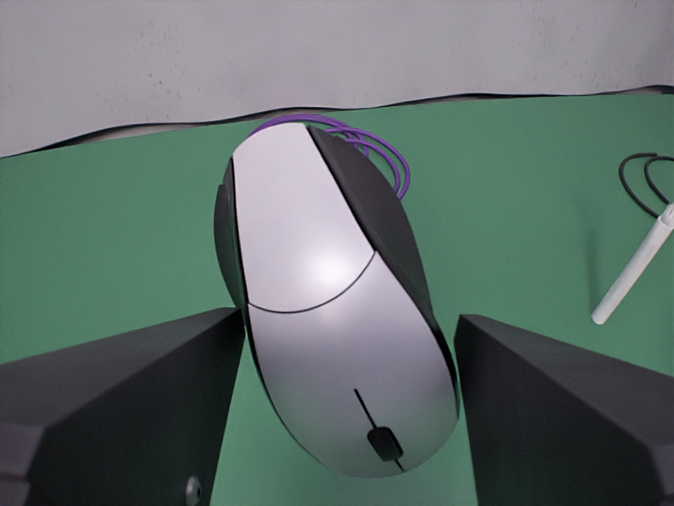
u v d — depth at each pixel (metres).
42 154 0.476
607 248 0.431
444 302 0.382
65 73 0.446
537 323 0.373
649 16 0.553
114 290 0.371
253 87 0.513
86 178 0.454
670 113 0.613
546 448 0.067
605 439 0.050
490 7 0.510
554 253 0.423
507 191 0.474
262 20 0.462
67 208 0.426
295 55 0.501
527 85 0.593
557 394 0.065
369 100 0.548
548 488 0.065
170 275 0.384
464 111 0.564
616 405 0.054
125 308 0.361
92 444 0.052
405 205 0.451
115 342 0.083
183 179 0.459
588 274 0.409
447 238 0.427
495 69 0.572
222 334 0.112
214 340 0.106
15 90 0.430
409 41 0.510
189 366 0.089
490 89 0.593
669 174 0.517
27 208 0.424
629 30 0.561
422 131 0.531
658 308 0.388
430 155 0.503
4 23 0.383
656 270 0.416
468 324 0.120
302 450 0.300
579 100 0.607
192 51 0.460
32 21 0.396
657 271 0.416
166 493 0.075
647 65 0.623
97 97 0.479
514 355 0.084
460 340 0.128
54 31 0.413
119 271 0.383
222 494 0.278
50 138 0.483
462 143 0.521
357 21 0.475
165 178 0.459
